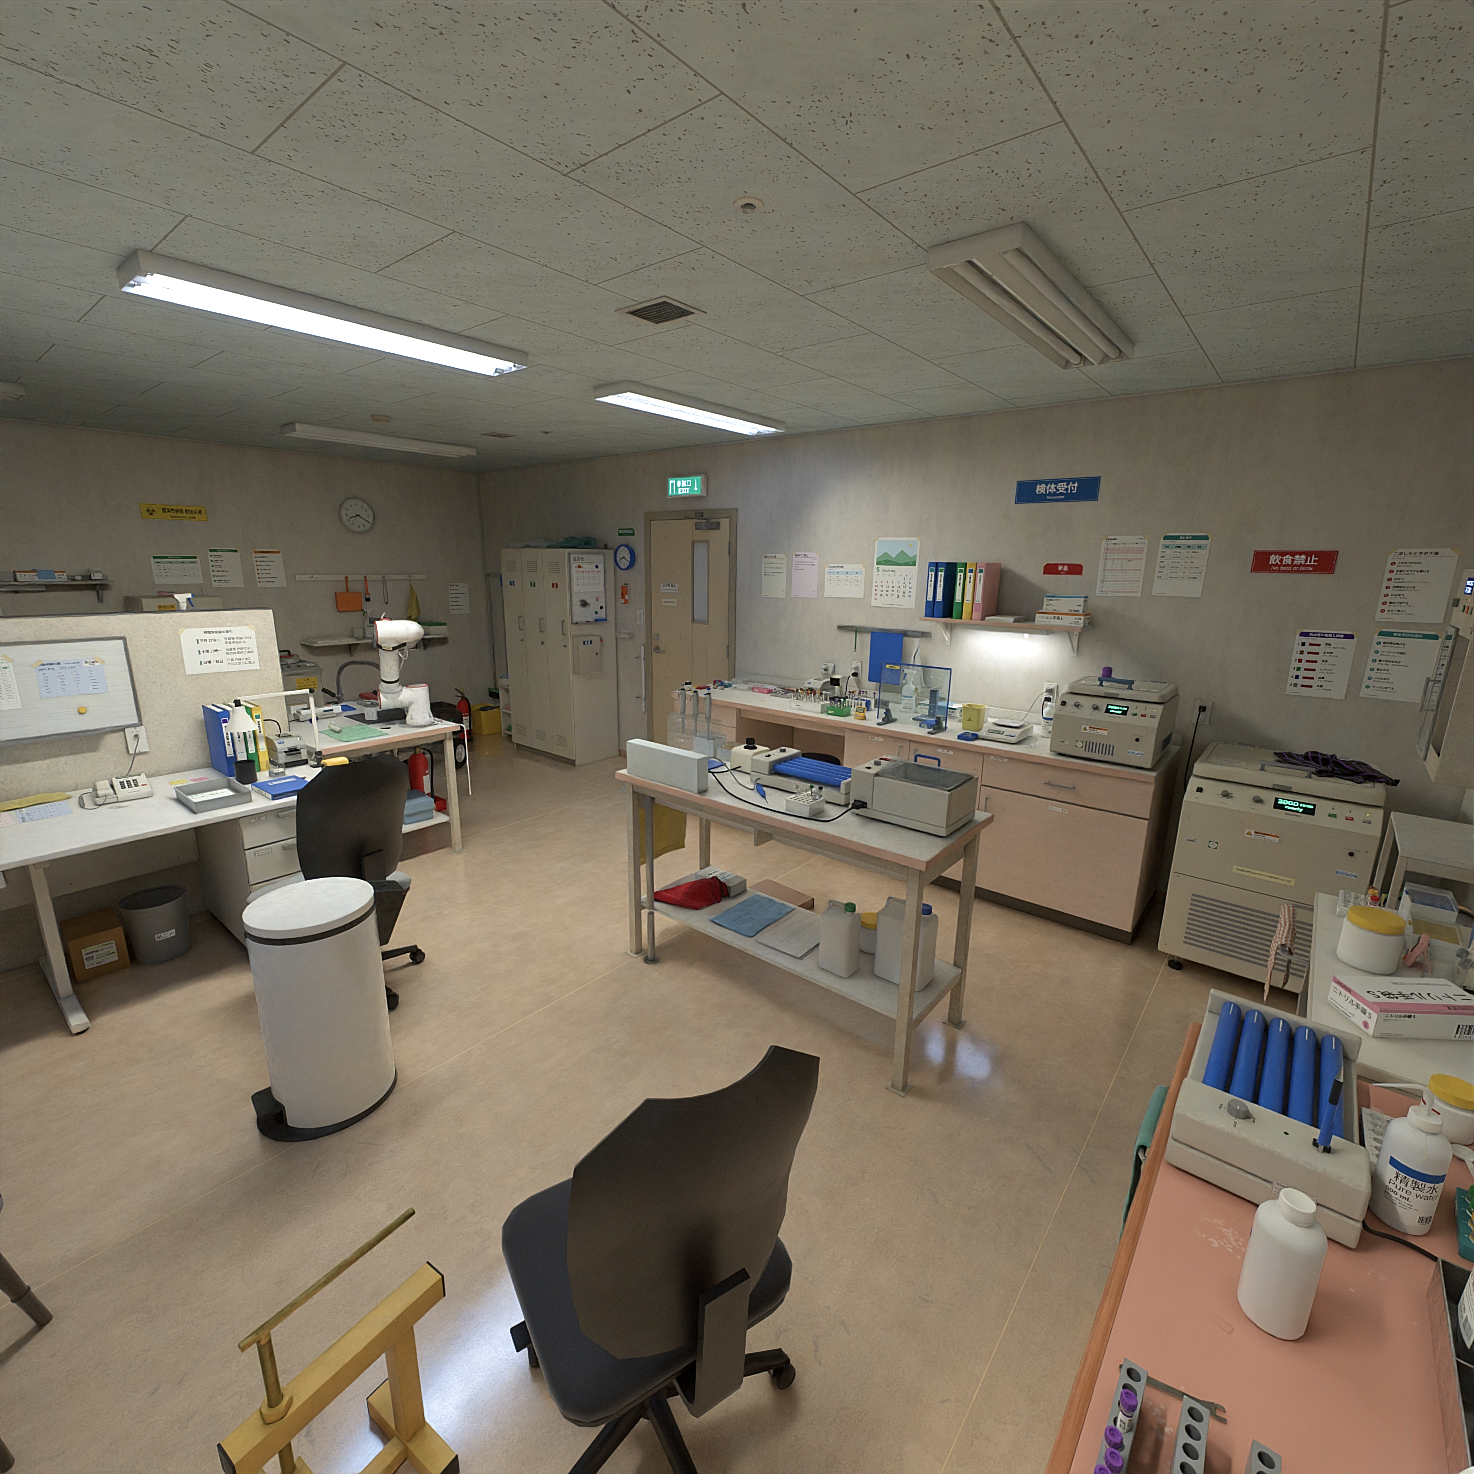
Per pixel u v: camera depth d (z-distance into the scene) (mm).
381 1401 1444
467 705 6704
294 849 3013
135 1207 1912
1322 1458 746
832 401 3694
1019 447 3800
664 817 3304
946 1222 1906
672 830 3357
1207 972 3103
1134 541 3538
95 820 2701
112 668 3066
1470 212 1650
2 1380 1510
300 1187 1980
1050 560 3802
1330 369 2961
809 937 2845
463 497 6921
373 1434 1427
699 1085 2388
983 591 3820
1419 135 1361
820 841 2404
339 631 6250
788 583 4895
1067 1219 1920
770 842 4460
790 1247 1829
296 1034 2083
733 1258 1146
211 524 5420
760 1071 1028
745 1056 2532
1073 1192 2003
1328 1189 973
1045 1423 1463
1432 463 2836
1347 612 3078
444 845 4335
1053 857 3399
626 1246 1006
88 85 1276
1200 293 2163
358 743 3647
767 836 2679
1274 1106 1114
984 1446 1423
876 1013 2785
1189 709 3516
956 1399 1502
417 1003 2802
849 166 1499
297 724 4012
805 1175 2045
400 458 6127
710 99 1288
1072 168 1493
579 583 5710
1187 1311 892
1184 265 1964
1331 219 1693
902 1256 1810
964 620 3904
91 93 1298
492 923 3422
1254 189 1565
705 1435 1434
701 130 1381
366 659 6466
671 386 3428
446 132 1401
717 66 1202
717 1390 1124
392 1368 1345
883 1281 1746
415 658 6815
